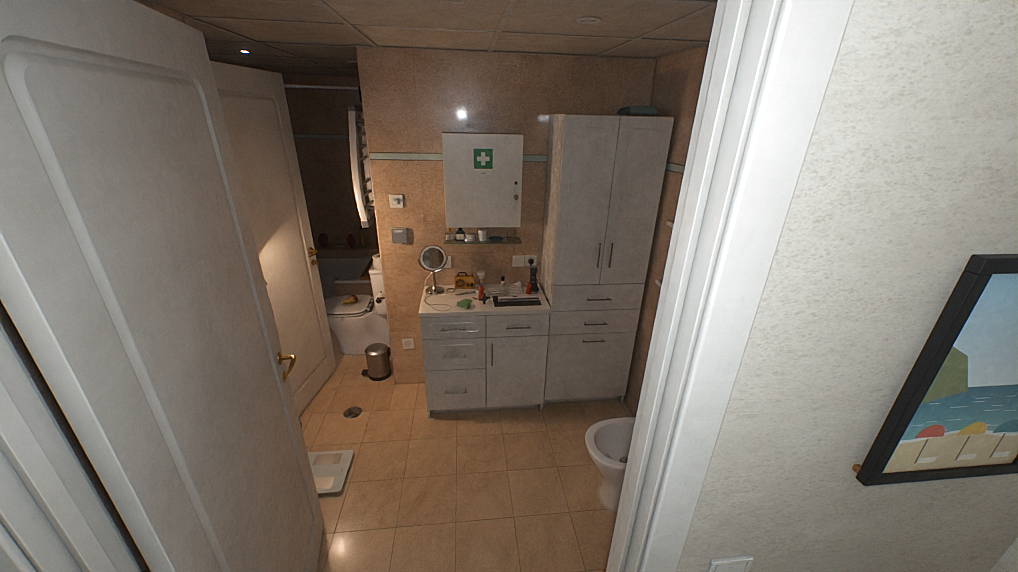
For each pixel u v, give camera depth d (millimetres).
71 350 588
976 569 886
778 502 709
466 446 2501
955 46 421
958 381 593
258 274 1410
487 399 2693
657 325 633
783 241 494
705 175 482
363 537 1951
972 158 477
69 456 619
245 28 1791
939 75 432
